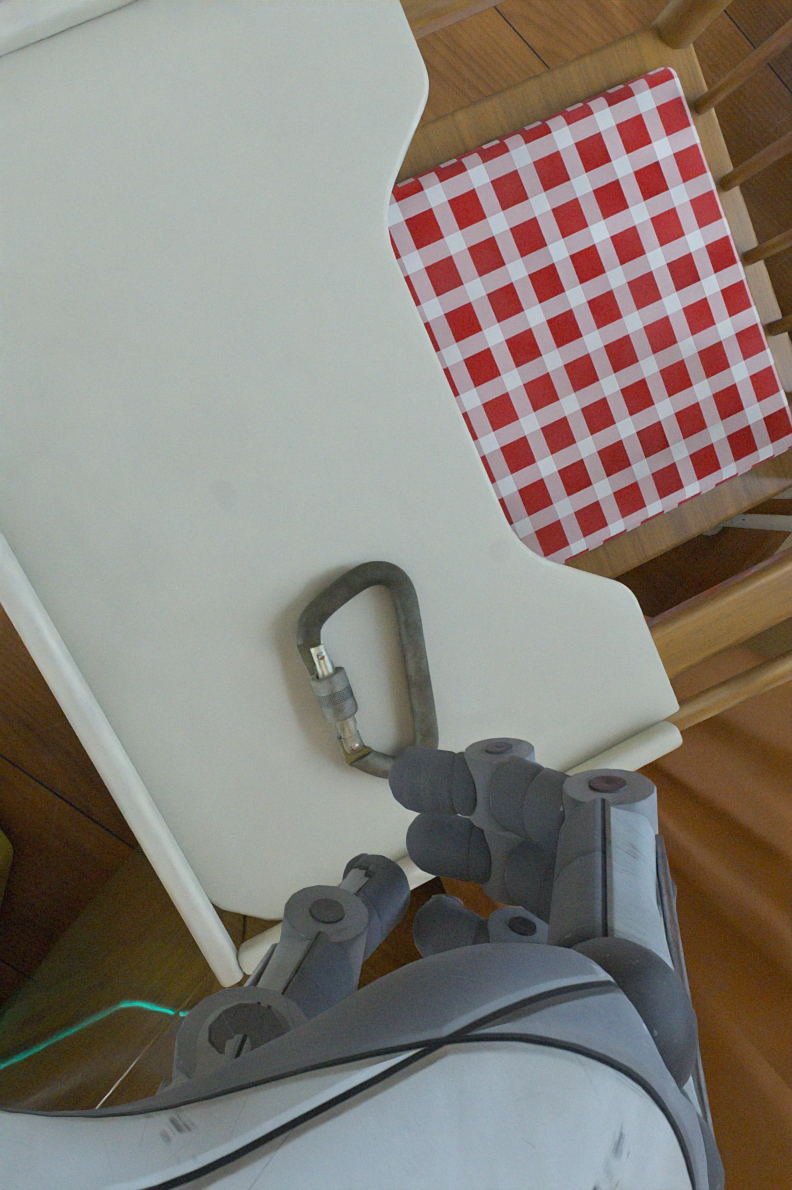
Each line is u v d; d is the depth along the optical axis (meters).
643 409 0.529
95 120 0.301
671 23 0.513
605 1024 0.076
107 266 0.309
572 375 0.518
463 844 0.167
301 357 0.325
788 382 0.575
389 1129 0.062
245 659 0.339
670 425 0.534
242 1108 0.063
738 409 0.542
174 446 0.322
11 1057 0.736
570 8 1.058
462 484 0.344
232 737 0.342
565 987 0.077
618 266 0.513
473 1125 0.064
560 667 0.363
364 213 0.322
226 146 0.310
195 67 0.304
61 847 1.099
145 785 0.339
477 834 0.167
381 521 0.340
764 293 0.562
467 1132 0.064
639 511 0.541
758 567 0.396
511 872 0.159
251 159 0.312
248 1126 0.061
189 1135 0.060
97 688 0.330
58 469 0.316
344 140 0.317
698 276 0.523
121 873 0.940
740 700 0.375
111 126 0.302
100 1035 0.550
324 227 0.320
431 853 0.169
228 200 0.313
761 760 0.598
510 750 0.157
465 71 1.047
